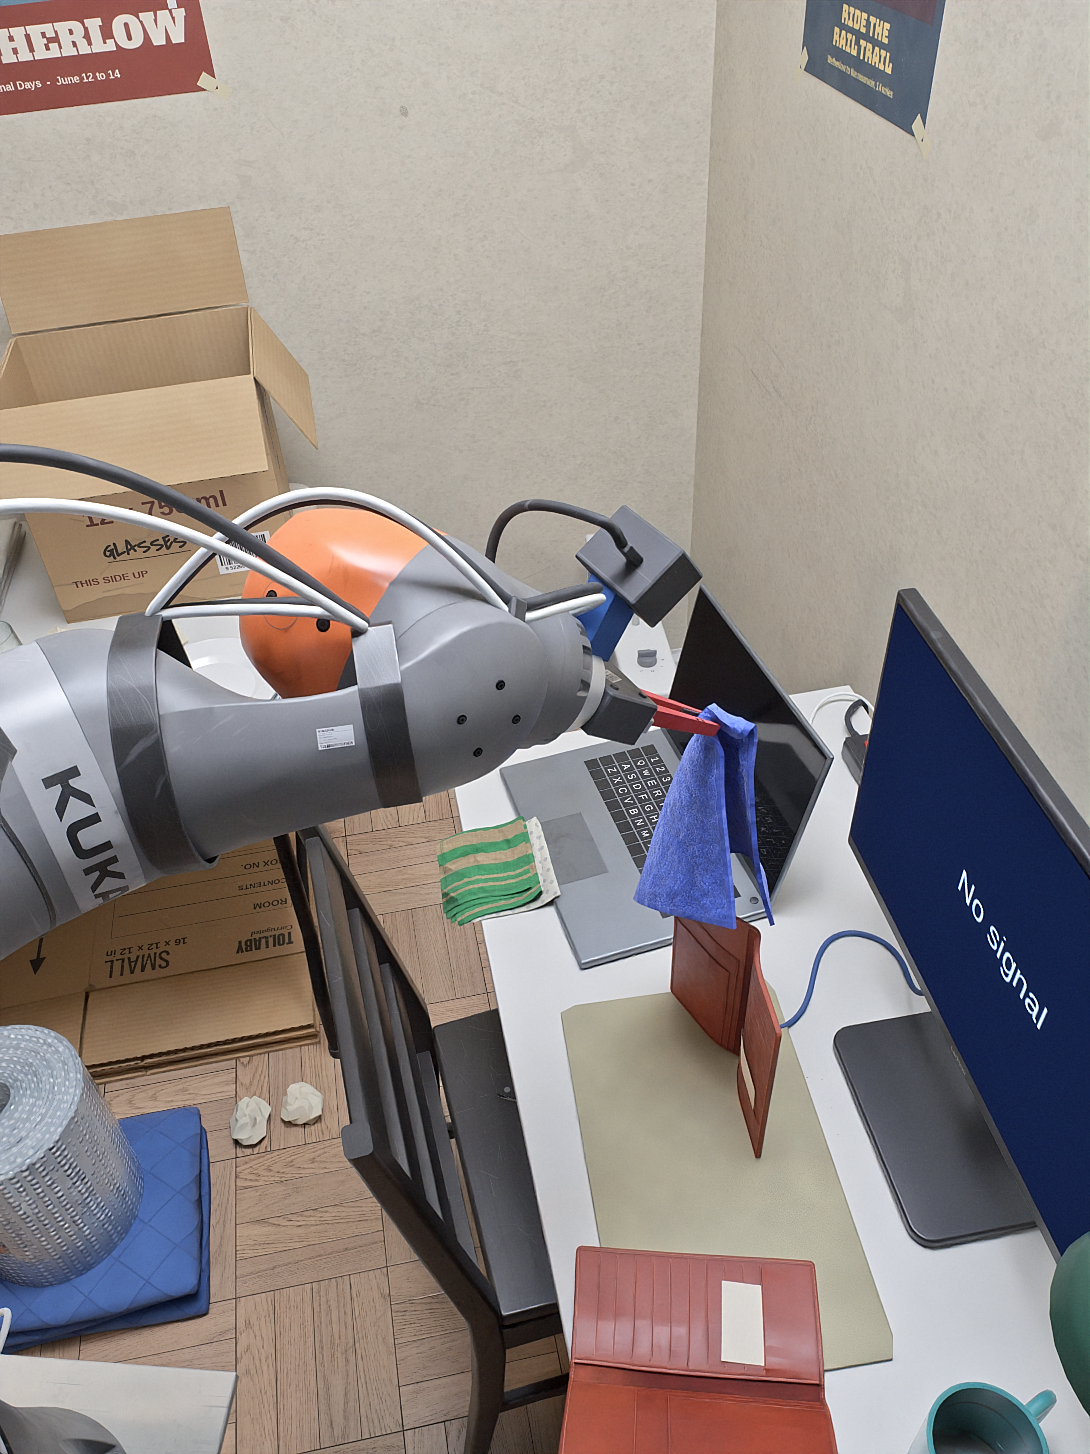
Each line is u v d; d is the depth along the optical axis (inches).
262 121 66.56
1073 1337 22.37
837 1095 41.99
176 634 23.21
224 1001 78.56
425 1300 65.22
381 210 71.14
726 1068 42.88
